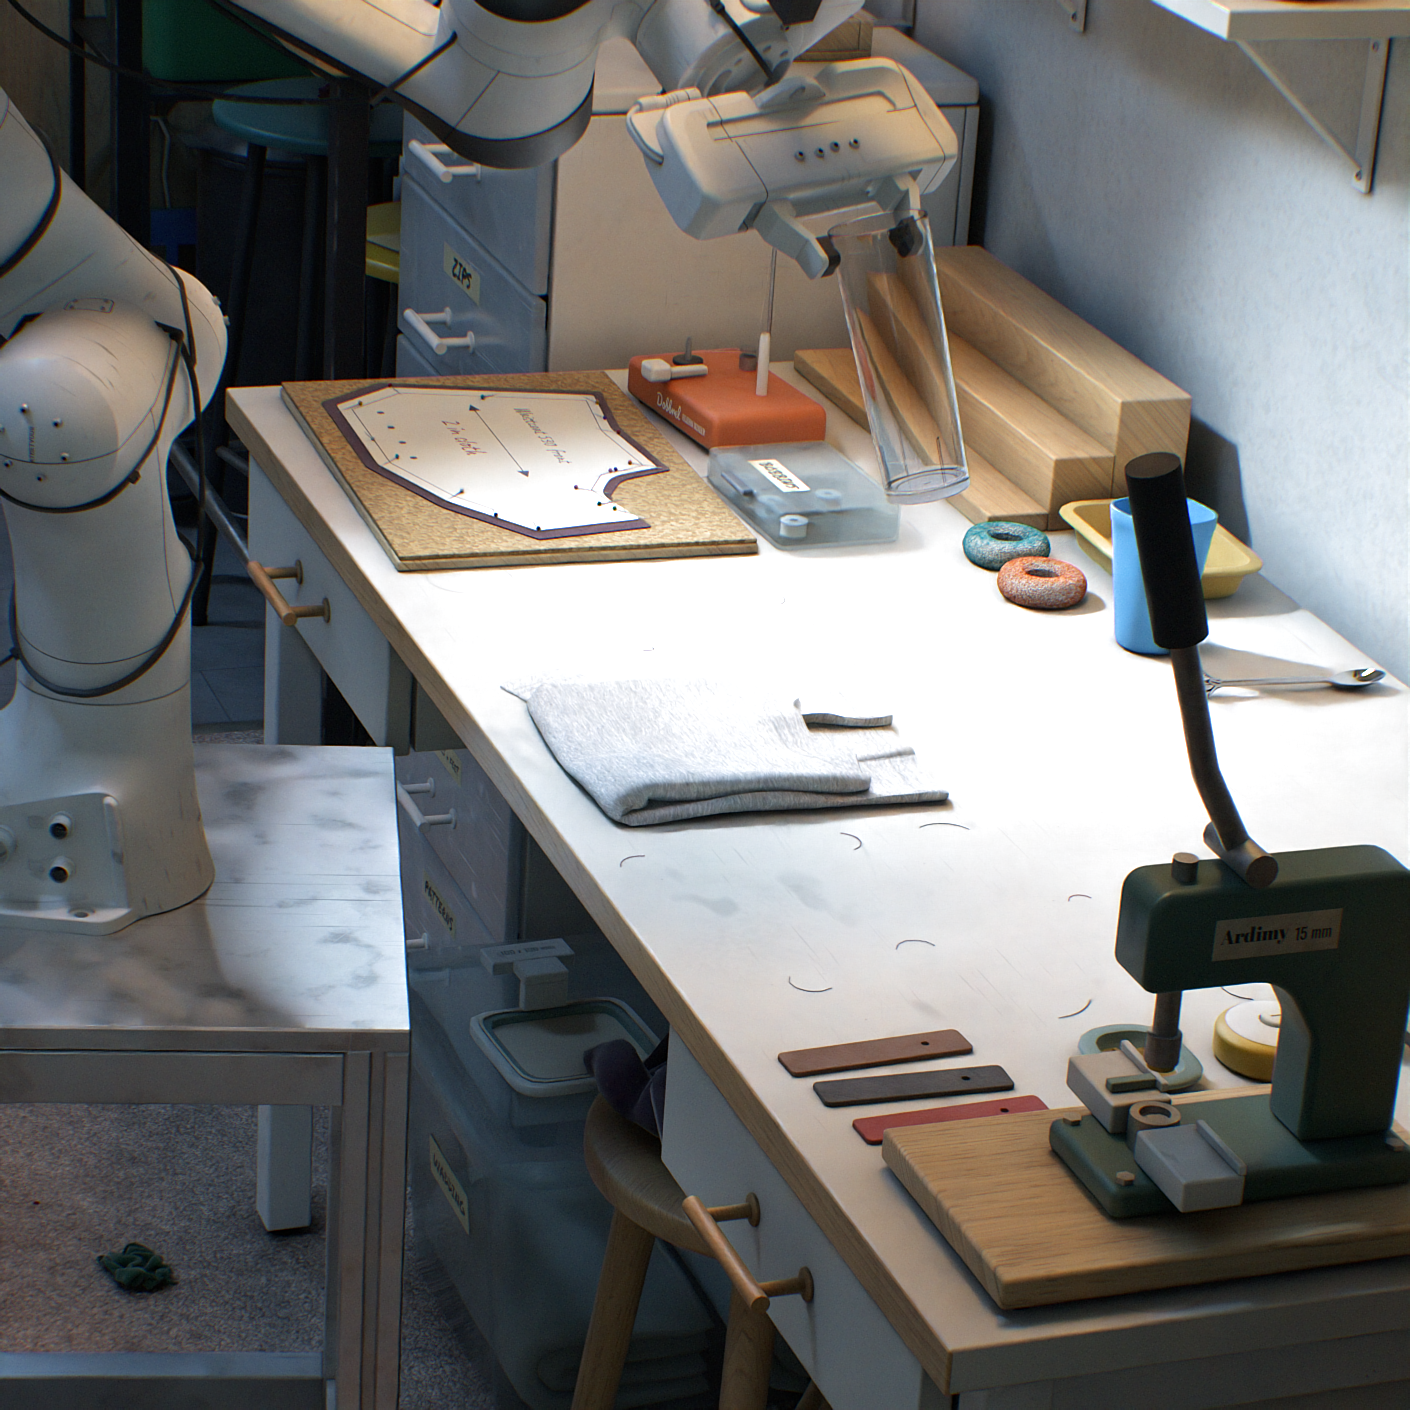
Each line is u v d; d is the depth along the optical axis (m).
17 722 2.514
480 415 3.103
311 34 2.366
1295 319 2.886
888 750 2.552
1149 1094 2.036
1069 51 3.203
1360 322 2.797
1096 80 3.161
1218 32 2.586
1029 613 2.824
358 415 3.084
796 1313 2.128
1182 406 2.980
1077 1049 2.206
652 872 2.383
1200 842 2.476
